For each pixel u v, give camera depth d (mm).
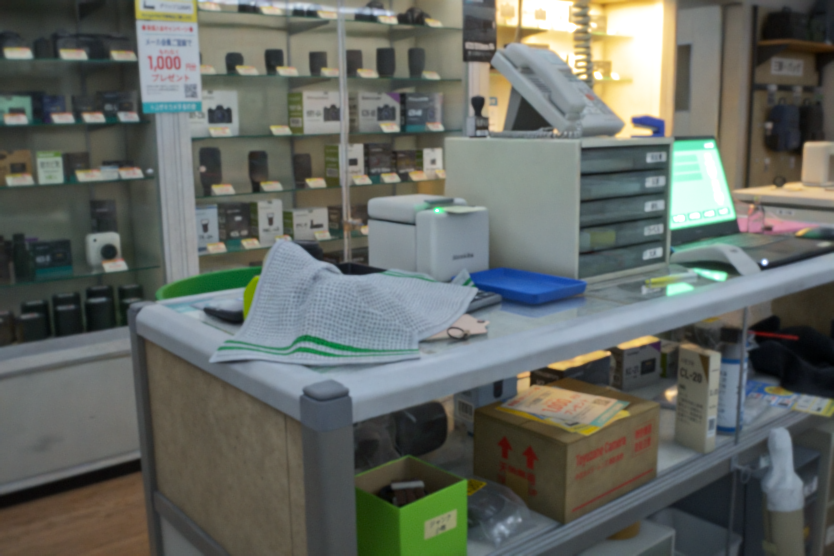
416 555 1065
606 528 1262
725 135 5907
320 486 906
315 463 906
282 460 993
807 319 2287
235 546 1142
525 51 1561
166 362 1257
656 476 1396
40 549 2326
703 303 1349
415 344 1064
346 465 916
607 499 1303
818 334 1957
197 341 1137
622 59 4647
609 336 1193
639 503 1312
